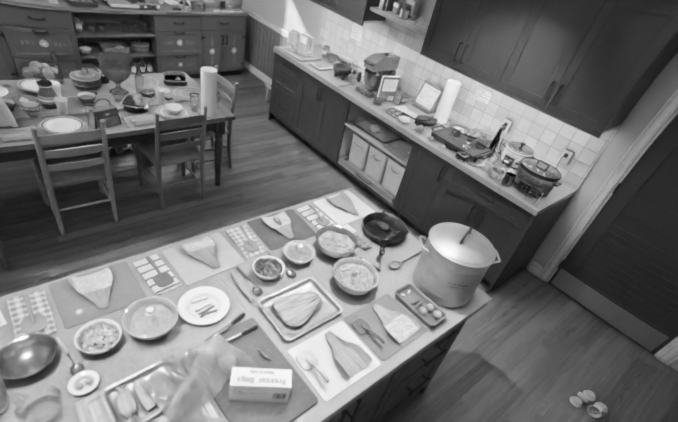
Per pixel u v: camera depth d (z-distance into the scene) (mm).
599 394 3043
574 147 3404
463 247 1970
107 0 4954
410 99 4417
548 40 3048
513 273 3821
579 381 3095
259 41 6230
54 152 2899
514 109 3678
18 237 3191
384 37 4508
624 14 2717
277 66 5021
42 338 1551
